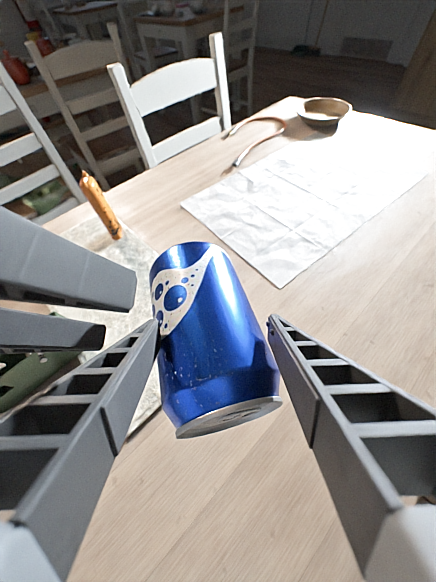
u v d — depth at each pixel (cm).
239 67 198.1
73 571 19.2
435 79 175.9
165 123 252.3
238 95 243.0
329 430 5.4
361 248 36.0
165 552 19.4
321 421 5.9
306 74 304.9
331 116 61.8
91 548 19.8
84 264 6.8
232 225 41.2
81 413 6.1
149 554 19.4
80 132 107.8
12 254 5.4
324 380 7.4
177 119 255.8
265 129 61.5
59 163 92.6
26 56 299.0
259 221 41.3
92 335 13.0
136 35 247.9
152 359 10.2
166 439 23.9
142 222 43.8
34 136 82.3
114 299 7.2
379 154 50.3
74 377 7.2
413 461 5.0
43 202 100.7
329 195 43.8
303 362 7.3
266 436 23.3
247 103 225.9
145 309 32.4
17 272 5.4
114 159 127.1
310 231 38.9
